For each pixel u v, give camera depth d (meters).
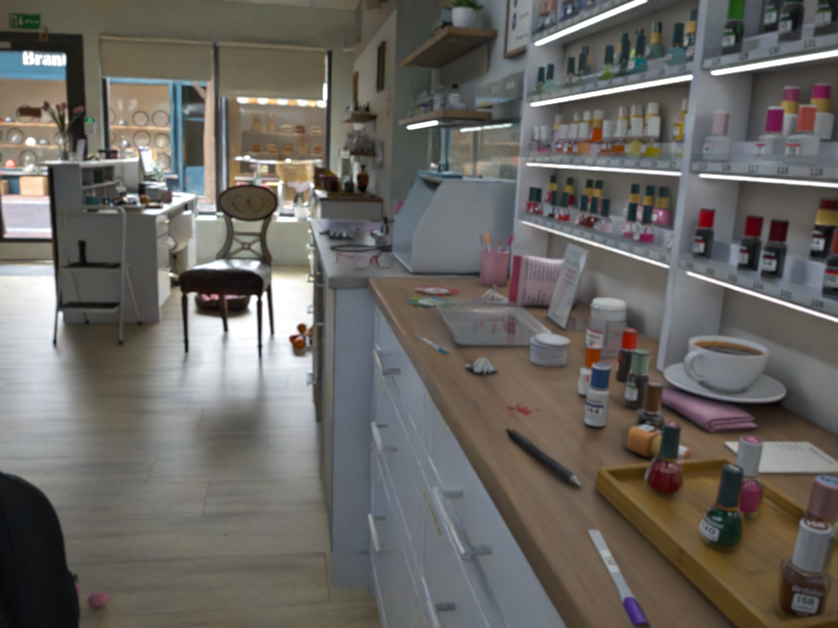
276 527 2.194
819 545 0.430
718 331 1.023
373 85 5.336
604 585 0.493
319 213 4.849
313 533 2.170
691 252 0.983
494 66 2.207
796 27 0.764
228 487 2.439
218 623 1.725
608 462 0.701
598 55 1.419
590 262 1.466
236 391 3.414
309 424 3.045
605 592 0.485
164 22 6.494
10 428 2.829
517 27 1.946
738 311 0.977
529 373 0.986
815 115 0.751
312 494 2.420
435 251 1.760
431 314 1.328
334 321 1.730
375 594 1.702
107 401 3.193
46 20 6.292
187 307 3.942
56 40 6.349
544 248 1.708
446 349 1.091
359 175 5.201
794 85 0.859
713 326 1.019
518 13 1.936
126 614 1.735
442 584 0.974
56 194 4.353
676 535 0.523
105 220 4.449
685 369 0.857
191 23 6.542
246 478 2.514
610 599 0.477
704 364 0.858
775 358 0.900
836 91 0.789
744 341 0.910
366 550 1.889
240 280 3.839
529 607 0.621
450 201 1.736
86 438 2.778
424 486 1.088
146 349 4.042
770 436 0.785
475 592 0.802
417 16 4.231
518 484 0.646
